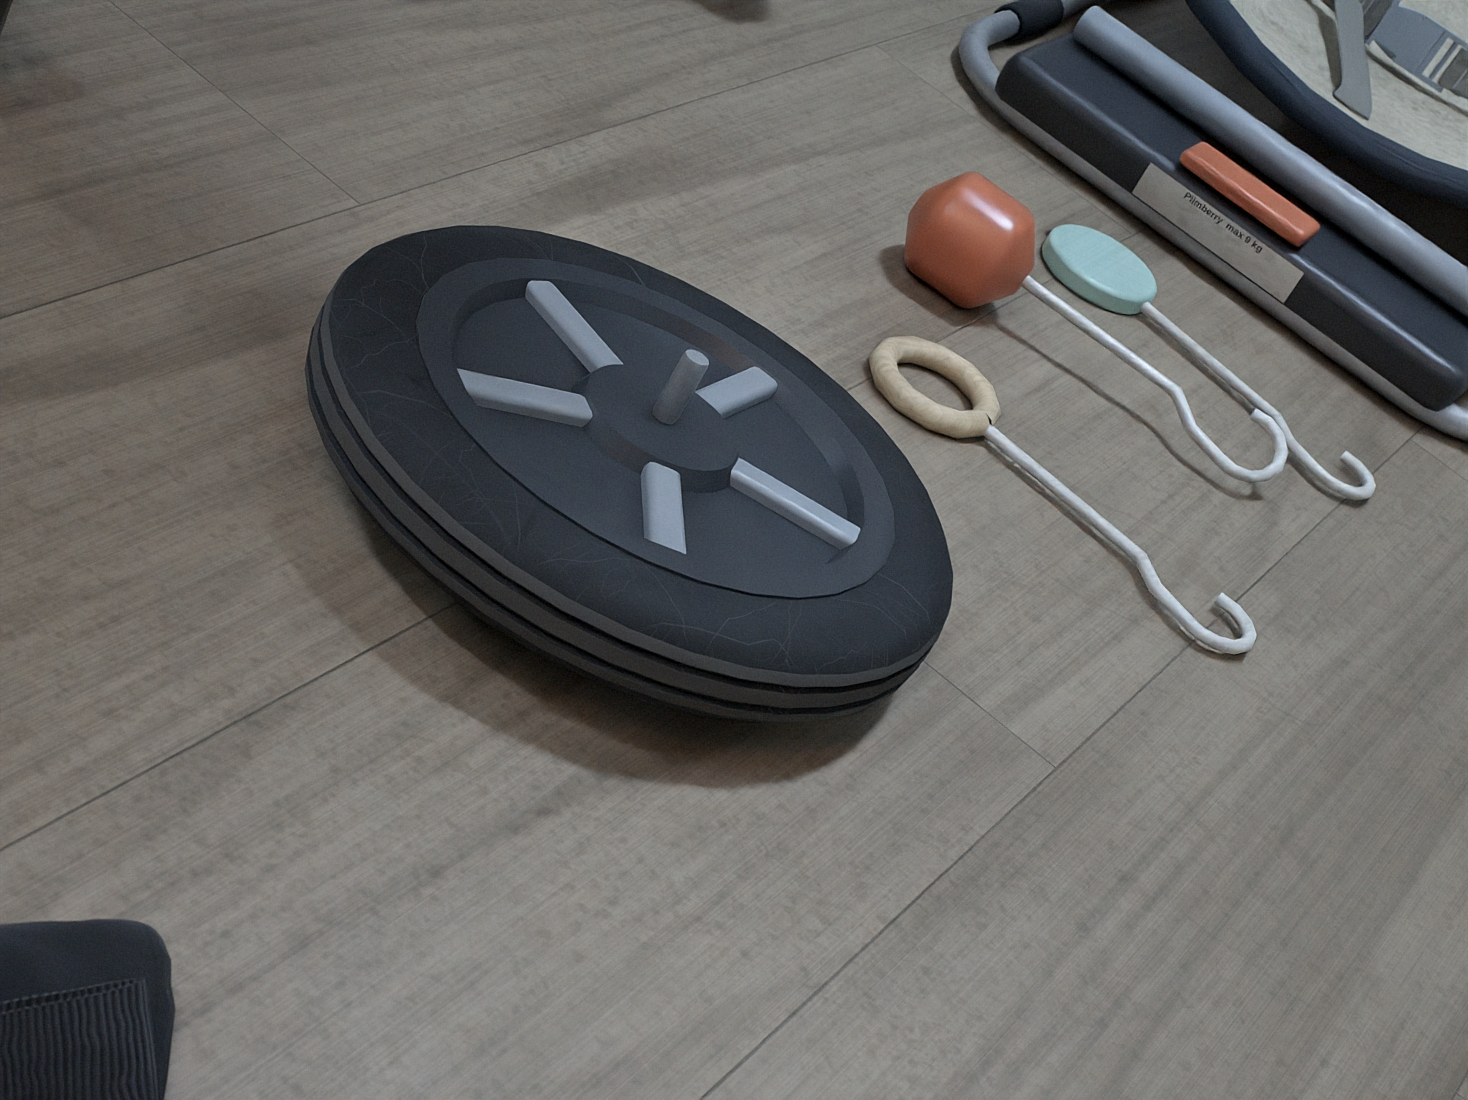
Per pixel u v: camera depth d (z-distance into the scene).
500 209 1.071
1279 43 1.437
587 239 1.084
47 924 0.655
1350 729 1.051
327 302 0.878
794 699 0.834
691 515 0.872
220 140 1.015
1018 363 1.173
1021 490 1.083
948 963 0.825
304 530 0.850
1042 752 0.940
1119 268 1.274
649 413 0.900
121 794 0.722
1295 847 0.966
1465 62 1.541
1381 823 1.006
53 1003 0.615
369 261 0.896
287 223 0.990
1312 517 1.184
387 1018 0.702
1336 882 0.960
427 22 1.174
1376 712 1.071
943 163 1.308
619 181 1.137
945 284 1.173
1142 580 1.070
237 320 0.925
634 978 0.756
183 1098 0.651
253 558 0.827
